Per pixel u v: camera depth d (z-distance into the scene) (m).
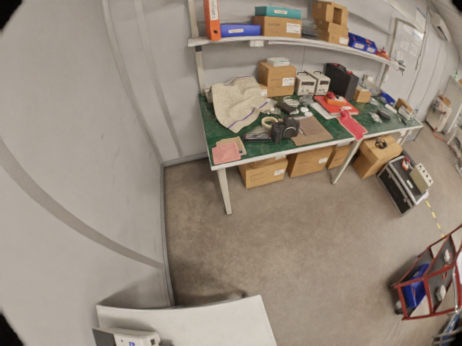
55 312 0.152
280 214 1.511
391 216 1.356
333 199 1.566
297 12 0.728
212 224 1.479
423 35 0.818
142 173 1.262
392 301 0.800
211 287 1.137
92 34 0.519
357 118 1.100
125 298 0.551
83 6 0.320
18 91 0.149
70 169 0.466
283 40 0.887
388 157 1.327
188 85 1.282
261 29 0.837
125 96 1.083
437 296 0.340
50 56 0.261
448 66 1.148
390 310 0.747
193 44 0.789
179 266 1.241
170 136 1.627
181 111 1.453
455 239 0.837
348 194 1.586
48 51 0.237
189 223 1.487
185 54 1.069
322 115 1.104
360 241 1.261
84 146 0.578
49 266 0.231
